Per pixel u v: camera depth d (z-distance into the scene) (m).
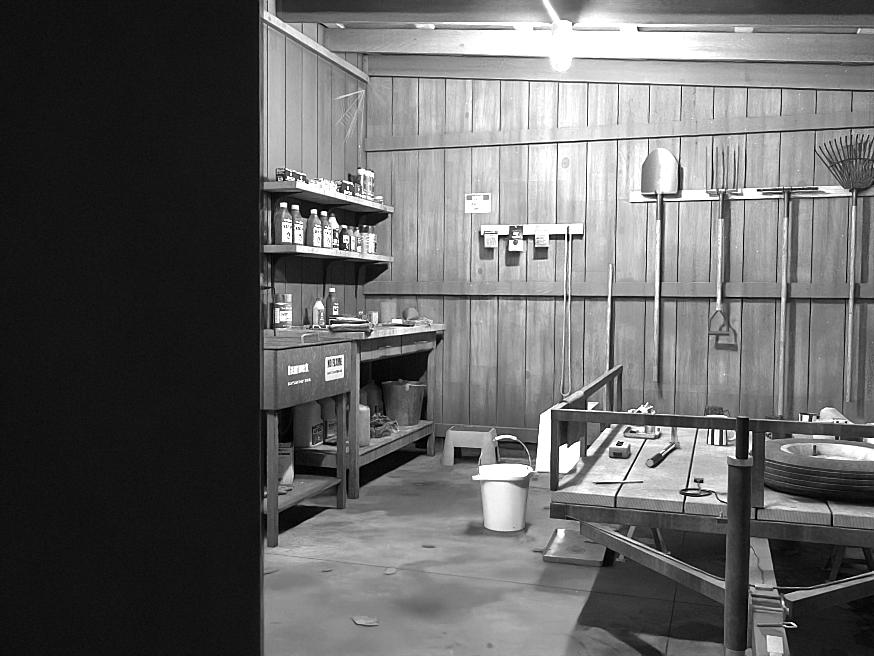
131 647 0.119
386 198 5.939
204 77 0.133
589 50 4.791
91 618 0.111
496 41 4.958
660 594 3.131
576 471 2.955
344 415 4.320
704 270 5.287
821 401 5.105
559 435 2.877
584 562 3.453
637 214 5.402
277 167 4.791
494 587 3.191
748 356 5.226
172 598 0.127
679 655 2.601
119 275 0.115
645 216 5.387
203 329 0.134
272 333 4.599
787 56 4.467
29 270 0.100
